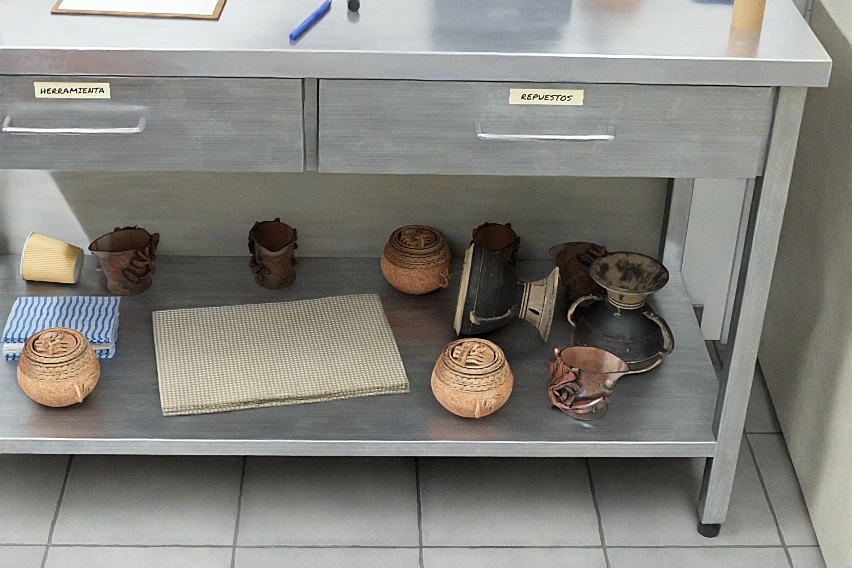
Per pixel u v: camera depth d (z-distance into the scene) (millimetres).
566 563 2300
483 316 2402
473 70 1877
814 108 2444
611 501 2432
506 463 2509
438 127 1933
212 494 2413
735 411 2220
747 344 2152
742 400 2209
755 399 2690
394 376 2345
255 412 2282
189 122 1917
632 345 2374
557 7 2010
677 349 2469
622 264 2414
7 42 1847
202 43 1862
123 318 2494
